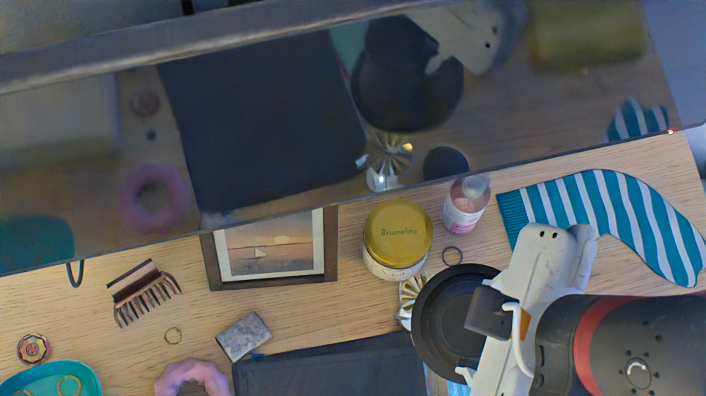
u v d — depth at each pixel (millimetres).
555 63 884
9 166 825
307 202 1096
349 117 894
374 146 978
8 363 1331
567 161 1419
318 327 1353
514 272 1038
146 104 774
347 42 753
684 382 802
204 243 1255
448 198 1305
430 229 1299
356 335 1352
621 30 848
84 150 829
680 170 1420
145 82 739
